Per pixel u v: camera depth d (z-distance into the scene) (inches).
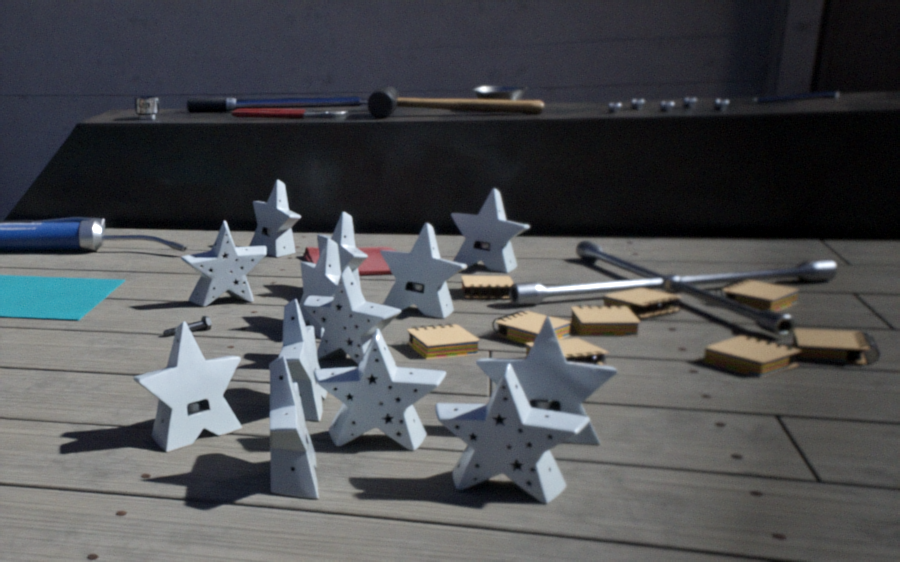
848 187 88.24
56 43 191.45
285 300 77.21
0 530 46.59
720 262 82.84
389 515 46.74
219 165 99.56
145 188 101.83
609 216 92.67
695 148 89.92
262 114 99.60
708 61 168.11
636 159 91.10
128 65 189.27
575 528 45.44
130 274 85.36
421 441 53.43
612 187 92.05
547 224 93.97
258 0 181.25
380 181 96.40
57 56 191.98
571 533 45.06
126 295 79.78
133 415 58.06
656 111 92.67
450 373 62.49
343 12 178.48
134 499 48.81
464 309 73.82
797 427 54.59
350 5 177.96
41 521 47.20
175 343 54.43
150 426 56.62
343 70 180.70
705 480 49.37
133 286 82.03
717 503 47.37
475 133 93.51
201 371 54.60
